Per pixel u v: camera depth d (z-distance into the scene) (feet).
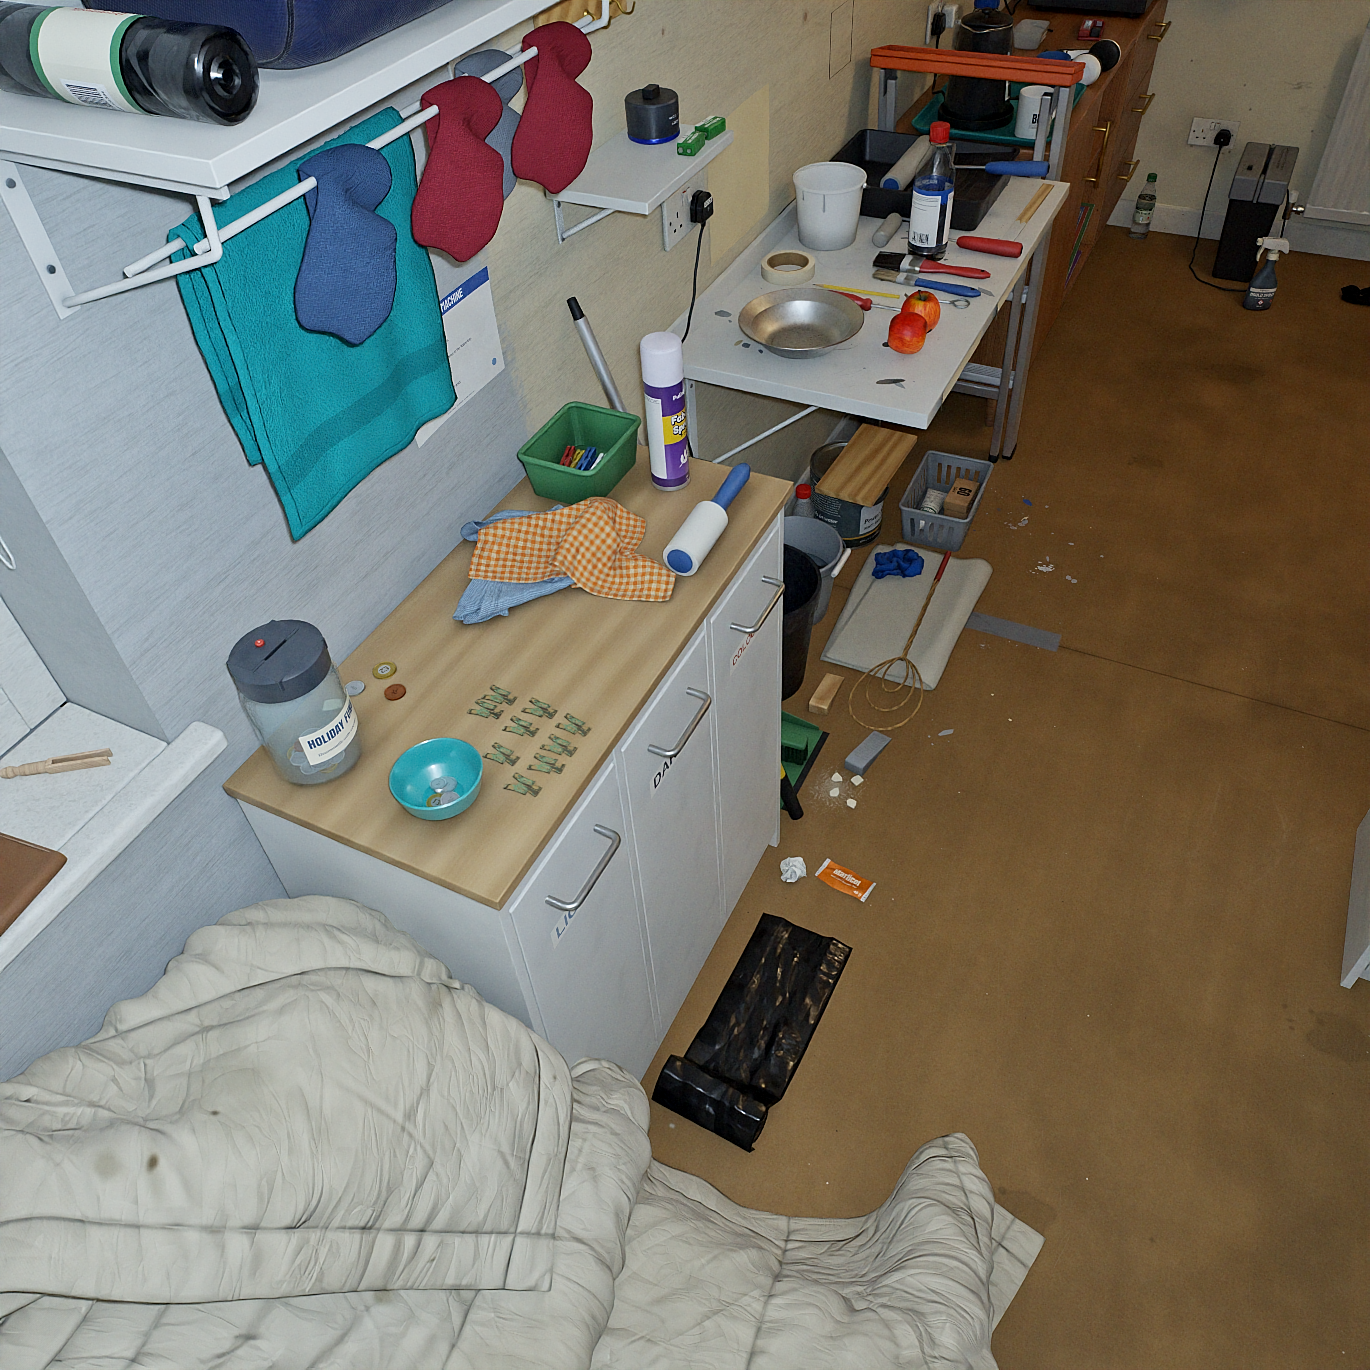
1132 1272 5.383
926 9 8.998
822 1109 6.020
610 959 4.989
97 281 3.185
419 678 4.475
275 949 3.770
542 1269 3.764
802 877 7.065
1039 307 9.775
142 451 3.486
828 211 7.162
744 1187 5.757
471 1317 3.732
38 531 3.299
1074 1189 5.663
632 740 4.480
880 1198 5.683
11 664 3.845
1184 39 11.775
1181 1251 5.436
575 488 5.134
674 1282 4.208
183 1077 3.416
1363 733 7.640
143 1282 2.900
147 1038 3.602
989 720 7.904
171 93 2.432
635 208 4.846
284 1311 3.279
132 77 2.454
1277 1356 5.107
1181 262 12.524
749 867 6.752
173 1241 2.970
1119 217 13.181
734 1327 4.080
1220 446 10.047
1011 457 10.034
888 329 6.612
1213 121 12.119
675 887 5.544
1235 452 9.972
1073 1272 5.396
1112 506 9.526
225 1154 3.119
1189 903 6.785
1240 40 11.562
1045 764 7.599
